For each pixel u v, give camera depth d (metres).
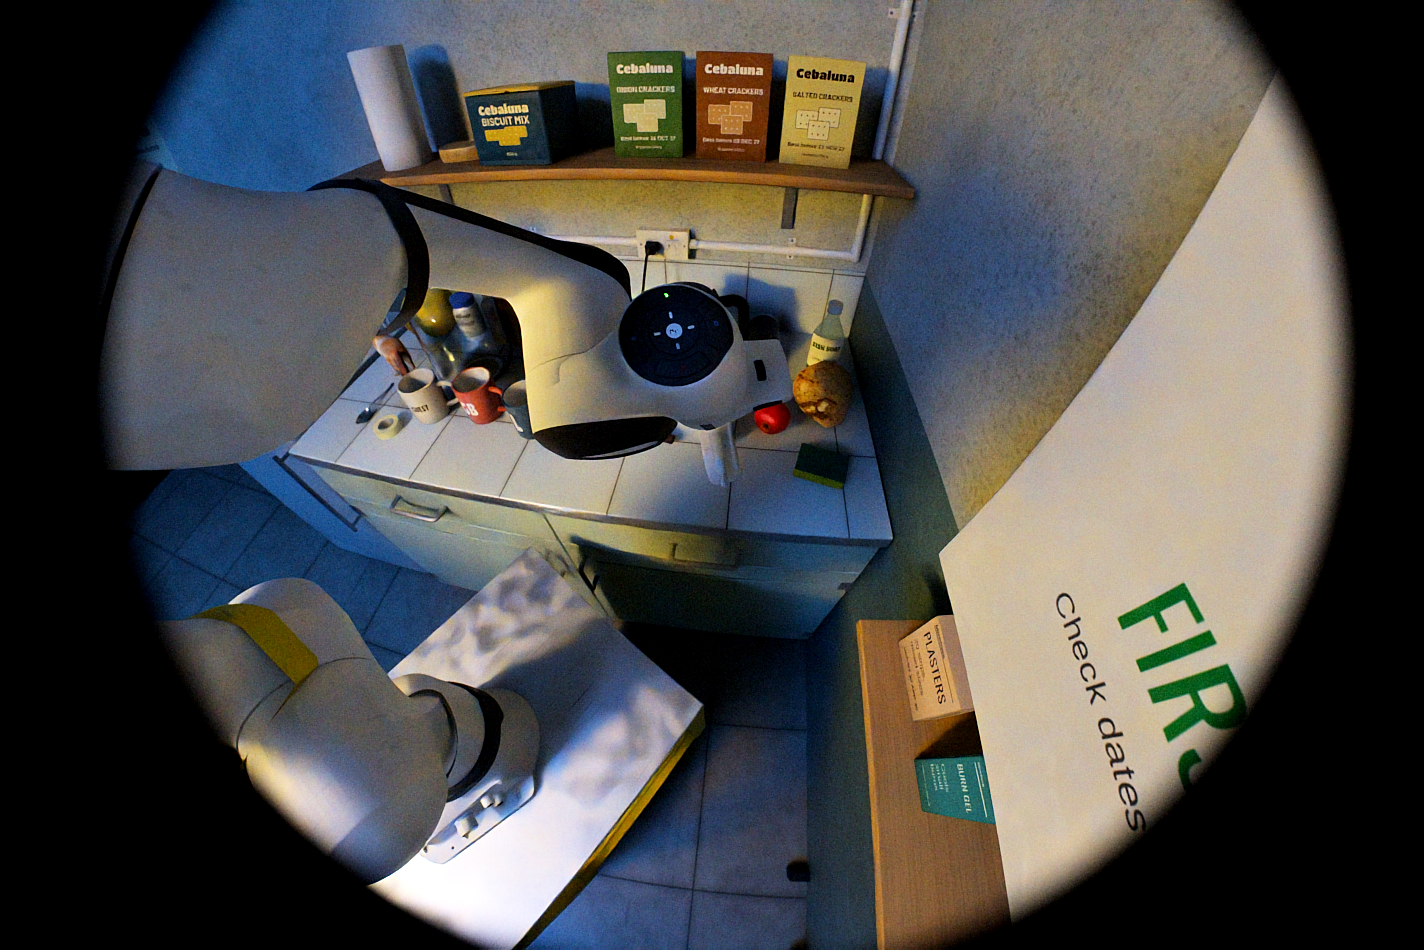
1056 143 0.304
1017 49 0.347
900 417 0.654
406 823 0.161
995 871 0.210
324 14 0.596
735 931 0.611
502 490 0.654
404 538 0.904
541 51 0.664
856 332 0.969
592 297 0.299
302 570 1.177
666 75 0.576
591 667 0.513
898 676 0.338
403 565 1.193
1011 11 0.348
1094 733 0.108
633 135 0.638
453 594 1.203
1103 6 0.229
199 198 0.087
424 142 0.682
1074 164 0.284
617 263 0.330
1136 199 0.225
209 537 1.193
